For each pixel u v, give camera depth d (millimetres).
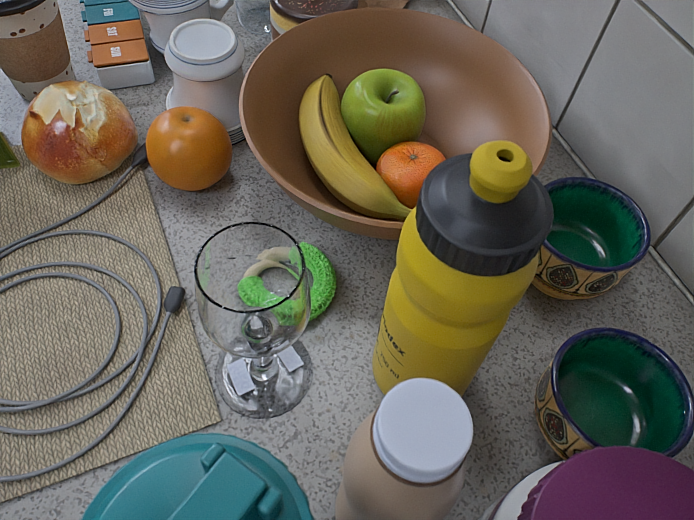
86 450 402
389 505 272
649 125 491
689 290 504
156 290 474
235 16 671
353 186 482
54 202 514
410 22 557
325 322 470
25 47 521
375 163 544
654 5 454
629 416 425
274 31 593
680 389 390
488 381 452
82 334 450
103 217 509
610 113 526
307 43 541
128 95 593
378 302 483
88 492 393
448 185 282
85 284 473
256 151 448
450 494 273
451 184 282
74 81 510
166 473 241
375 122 499
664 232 511
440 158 495
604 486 288
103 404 419
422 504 267
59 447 405
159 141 485
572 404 428
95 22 604
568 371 437
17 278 473
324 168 493
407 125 506
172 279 480
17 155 540
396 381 404
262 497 224
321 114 507
